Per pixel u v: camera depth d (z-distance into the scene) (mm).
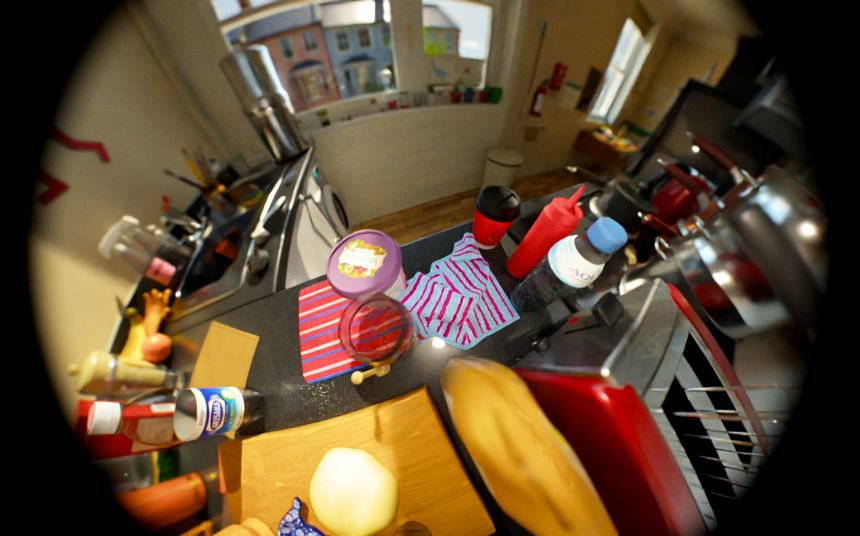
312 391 197
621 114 1782
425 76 980
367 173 1314
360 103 976
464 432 70
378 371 190
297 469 104
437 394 201
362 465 107
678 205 271
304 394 193
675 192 273
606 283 273
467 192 1956
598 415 61
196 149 477
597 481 55
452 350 237
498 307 272
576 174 382
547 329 228
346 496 77
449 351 237
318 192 846
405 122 1104
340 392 200
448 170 1637
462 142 1429
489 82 1129
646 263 219
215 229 464
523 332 245
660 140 458
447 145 1400
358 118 960
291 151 744
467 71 1038
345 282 191
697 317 65
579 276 136
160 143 276
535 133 1563
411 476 113
